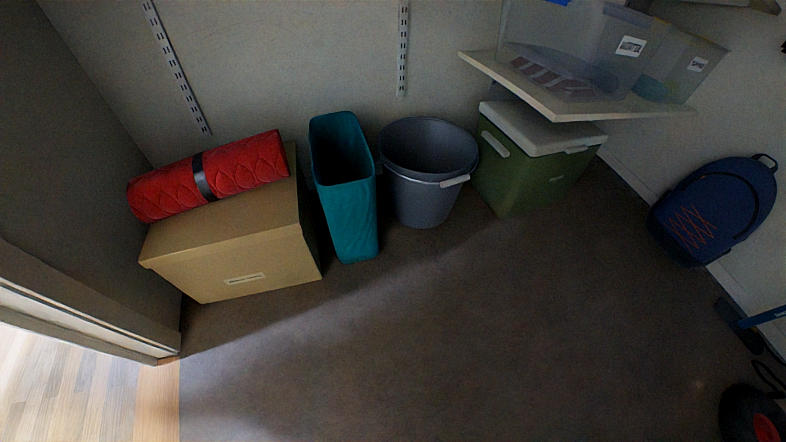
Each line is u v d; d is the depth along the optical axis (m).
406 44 0.607
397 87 0.705
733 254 0.605
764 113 0.447
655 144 0.824
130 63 0.400
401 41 0.597
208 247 0.458
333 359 0.561
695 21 0.536
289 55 0.546
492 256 0.744
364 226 0.610
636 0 0.621
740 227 0.481
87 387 0.433
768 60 0.400
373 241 0.672
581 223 0.830
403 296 0.666
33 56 0.250
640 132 0.874
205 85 0.517
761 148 0.476
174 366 0.505
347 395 0.511
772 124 0.436
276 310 0.629
